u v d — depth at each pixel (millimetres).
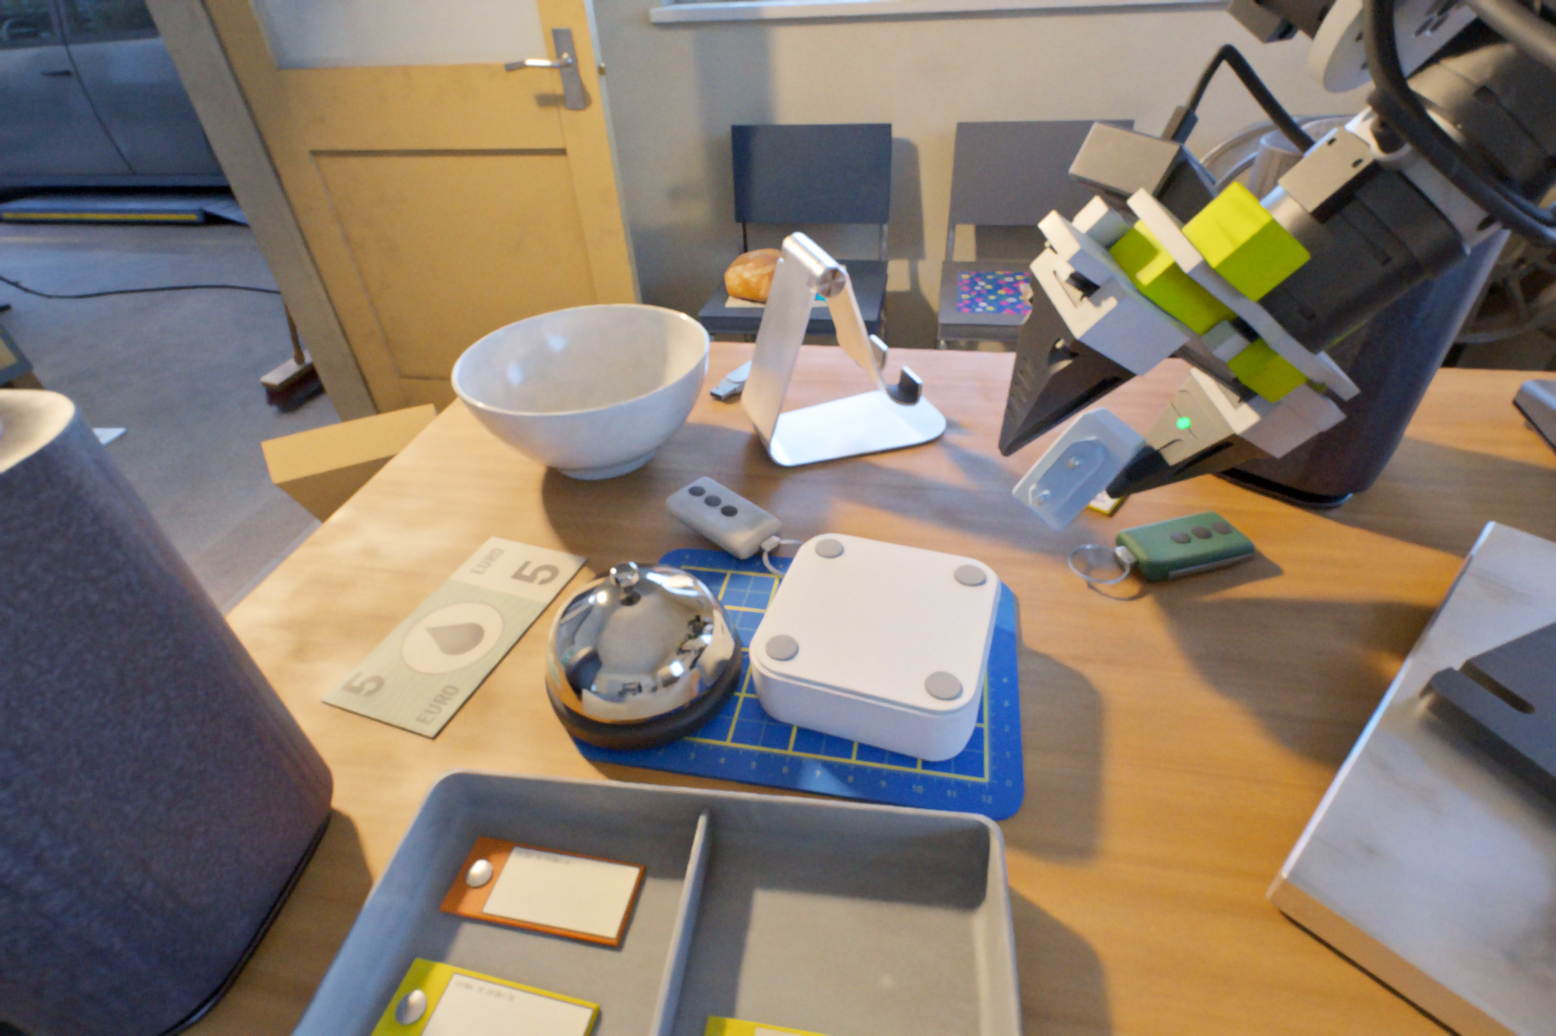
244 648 246
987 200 1953
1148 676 325
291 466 1622
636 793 266
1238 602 358
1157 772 289
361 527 436
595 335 514
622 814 273
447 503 451
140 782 202
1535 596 325
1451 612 320
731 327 1855
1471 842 242
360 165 1844
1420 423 473
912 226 2121
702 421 515
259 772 243
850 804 256
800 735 306
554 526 429
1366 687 316
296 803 259
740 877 260
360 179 1866
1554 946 217
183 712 215
